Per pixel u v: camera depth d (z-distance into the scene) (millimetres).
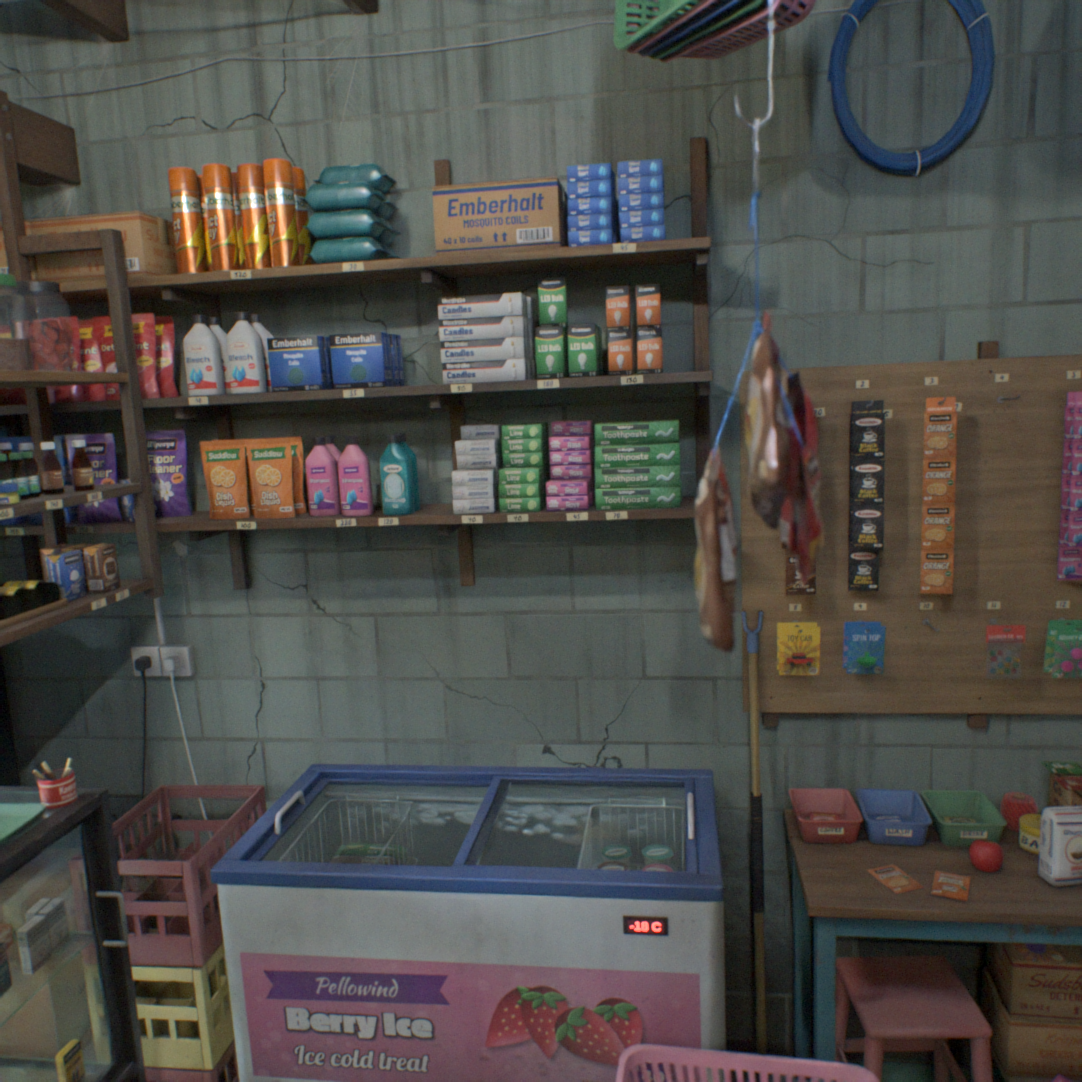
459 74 2177
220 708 2554
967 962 2370
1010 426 2105
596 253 1953
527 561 2357
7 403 2336
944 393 2113
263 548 2455
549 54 2141
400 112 2214
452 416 2293
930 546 2100
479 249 2004
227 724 2559
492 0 2139
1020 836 2092
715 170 2133
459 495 2109
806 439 978
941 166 2064
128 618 2549
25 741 2662
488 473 2091
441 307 2036
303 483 2409
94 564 2002
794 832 2213
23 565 2566
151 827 2441
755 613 2262
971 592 2180
